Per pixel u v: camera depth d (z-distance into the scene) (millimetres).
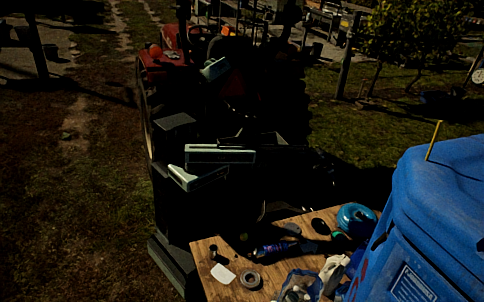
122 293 2296
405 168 787
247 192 3427
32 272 2366
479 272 563
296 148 2060
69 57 6608
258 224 2361
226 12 12073
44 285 2295
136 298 2277
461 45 10980
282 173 3799
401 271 756
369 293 868
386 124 5278
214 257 1942
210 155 1925
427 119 5623
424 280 692
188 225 2475
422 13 5570
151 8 12534
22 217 2804
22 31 5191
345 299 1170
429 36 5799
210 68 1727
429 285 682
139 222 2903
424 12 5923
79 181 3307
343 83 5841
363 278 954
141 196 3192
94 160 3640
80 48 7202
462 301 619
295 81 3277
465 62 9574
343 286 1678
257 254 1940
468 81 8027
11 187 3102
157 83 2681
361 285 954
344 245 2156
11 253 2492
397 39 5618
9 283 2281
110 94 5207
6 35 5153
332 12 10630
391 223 840
